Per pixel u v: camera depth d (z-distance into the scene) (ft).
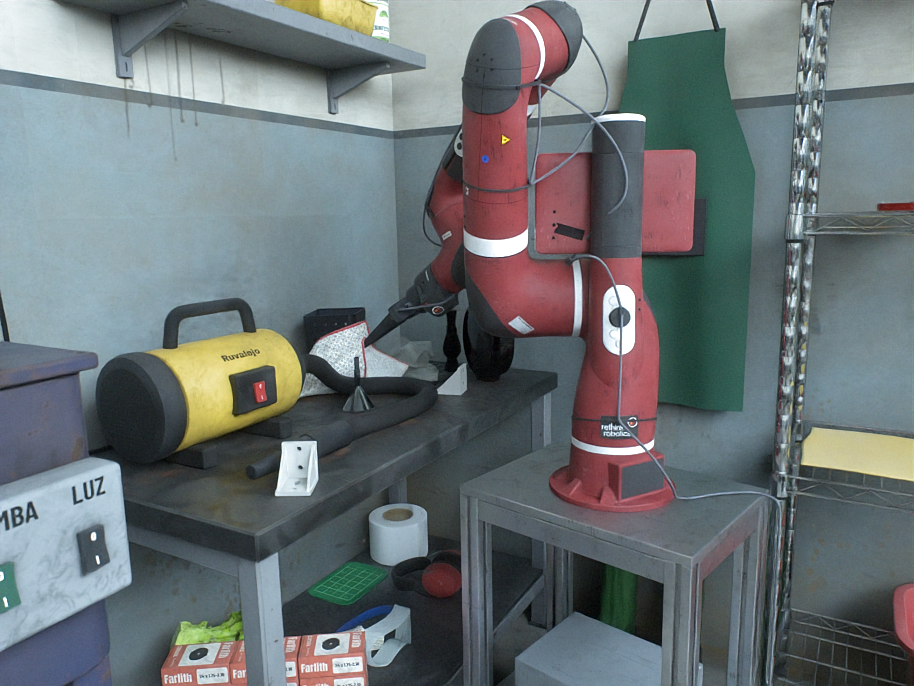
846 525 4.989
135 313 4.201
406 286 6.527
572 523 3.552
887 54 4.432
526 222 3.727
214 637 4.372
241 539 2.912
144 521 3.229
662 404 5.506
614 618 5.348
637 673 4.036
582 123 5.463
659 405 5.520
